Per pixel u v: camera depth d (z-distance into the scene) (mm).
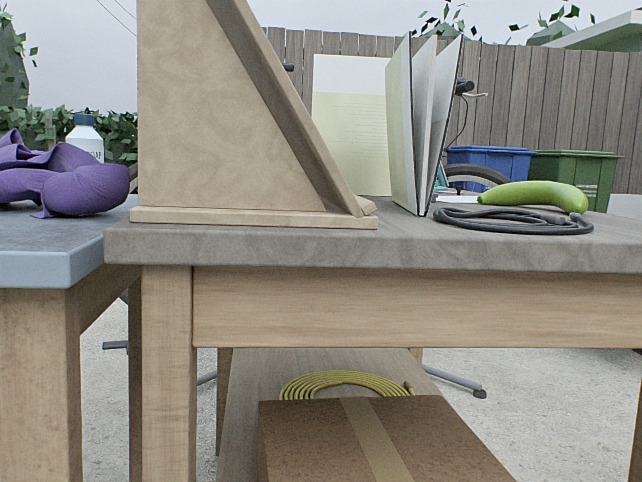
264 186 477
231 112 463
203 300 465
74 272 427
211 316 468
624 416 1782
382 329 488
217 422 1421
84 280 551
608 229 559
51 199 586
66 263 415
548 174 3996
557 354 2347
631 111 4650
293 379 1202
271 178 476
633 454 594
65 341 464
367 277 479
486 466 723
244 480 835
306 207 484
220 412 1418
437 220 558
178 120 459
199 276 461
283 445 752
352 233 443
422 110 610
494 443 1569
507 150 3830
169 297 448
